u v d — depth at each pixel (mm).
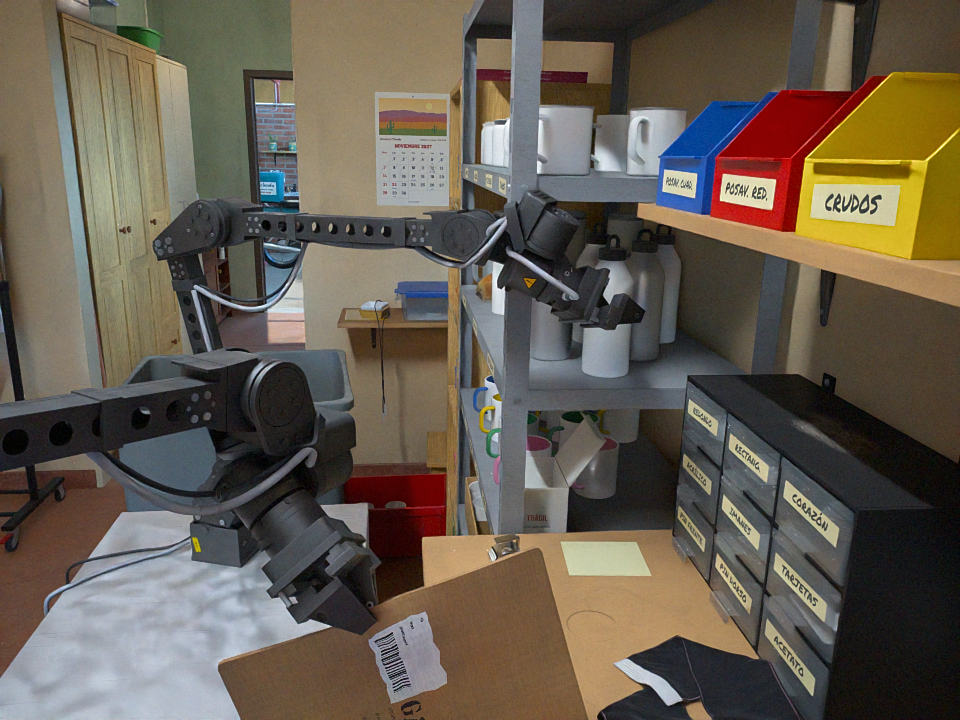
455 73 3011
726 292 1333
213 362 580
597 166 1351
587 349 1166
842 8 981
